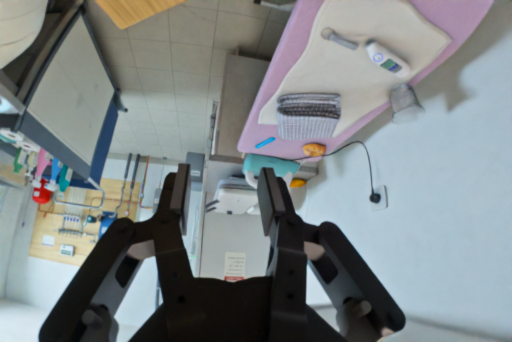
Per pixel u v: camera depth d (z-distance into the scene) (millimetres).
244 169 1053
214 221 1728
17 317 1860
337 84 548
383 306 77
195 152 3203
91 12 1102
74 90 1096
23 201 2737
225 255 1666
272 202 116
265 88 590
